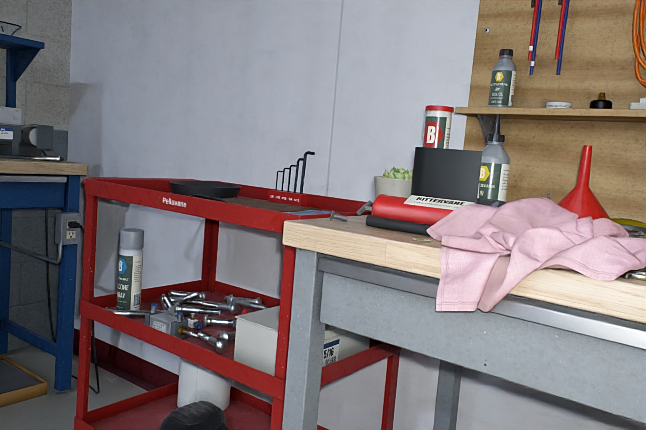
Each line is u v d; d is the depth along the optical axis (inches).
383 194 39.66
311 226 37.10
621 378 27.55
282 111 76.78
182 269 90.30
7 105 98.75
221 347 56.55
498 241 31.27
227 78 82.88
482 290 29.65
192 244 88.68
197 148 87.28
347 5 69.96
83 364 65.97
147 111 94.36
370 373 69.61
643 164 49.33
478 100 57.84
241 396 77.37
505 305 29.64
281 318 47.54
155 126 93.23
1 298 100.45
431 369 64.66
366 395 70.07
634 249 29.94
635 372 27.19
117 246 100.67
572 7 52.35
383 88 67.26
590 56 51.55
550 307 28.73
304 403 38.89
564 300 27.82
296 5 74.76
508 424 59.59
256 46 79.25
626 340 26.36
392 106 66.61
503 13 56.09
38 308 108.93
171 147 90.98
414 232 36.72
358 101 69.42
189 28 87.46
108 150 101.37
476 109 52.65
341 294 37.26
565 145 53.01
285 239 38.45
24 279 106.18
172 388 78.04
